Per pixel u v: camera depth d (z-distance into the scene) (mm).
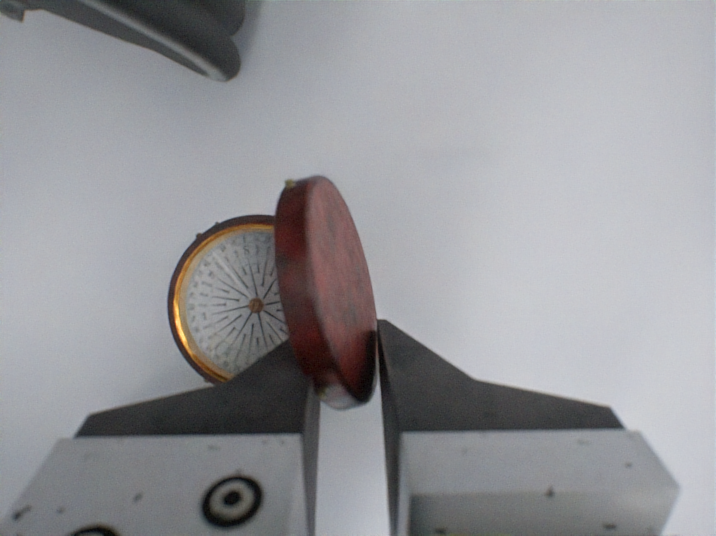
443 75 159
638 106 157
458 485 68
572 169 158
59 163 163
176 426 81
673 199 157
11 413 164
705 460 157
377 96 160
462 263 159
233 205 161
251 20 161
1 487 164
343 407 111
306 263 95
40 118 163
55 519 63
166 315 162
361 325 125
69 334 163
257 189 161
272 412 84
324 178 118
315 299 94
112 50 162
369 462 160
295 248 96
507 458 72
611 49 157
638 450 73
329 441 160
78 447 74
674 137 157
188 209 162
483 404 86
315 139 160
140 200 162
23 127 163
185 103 162
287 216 100
